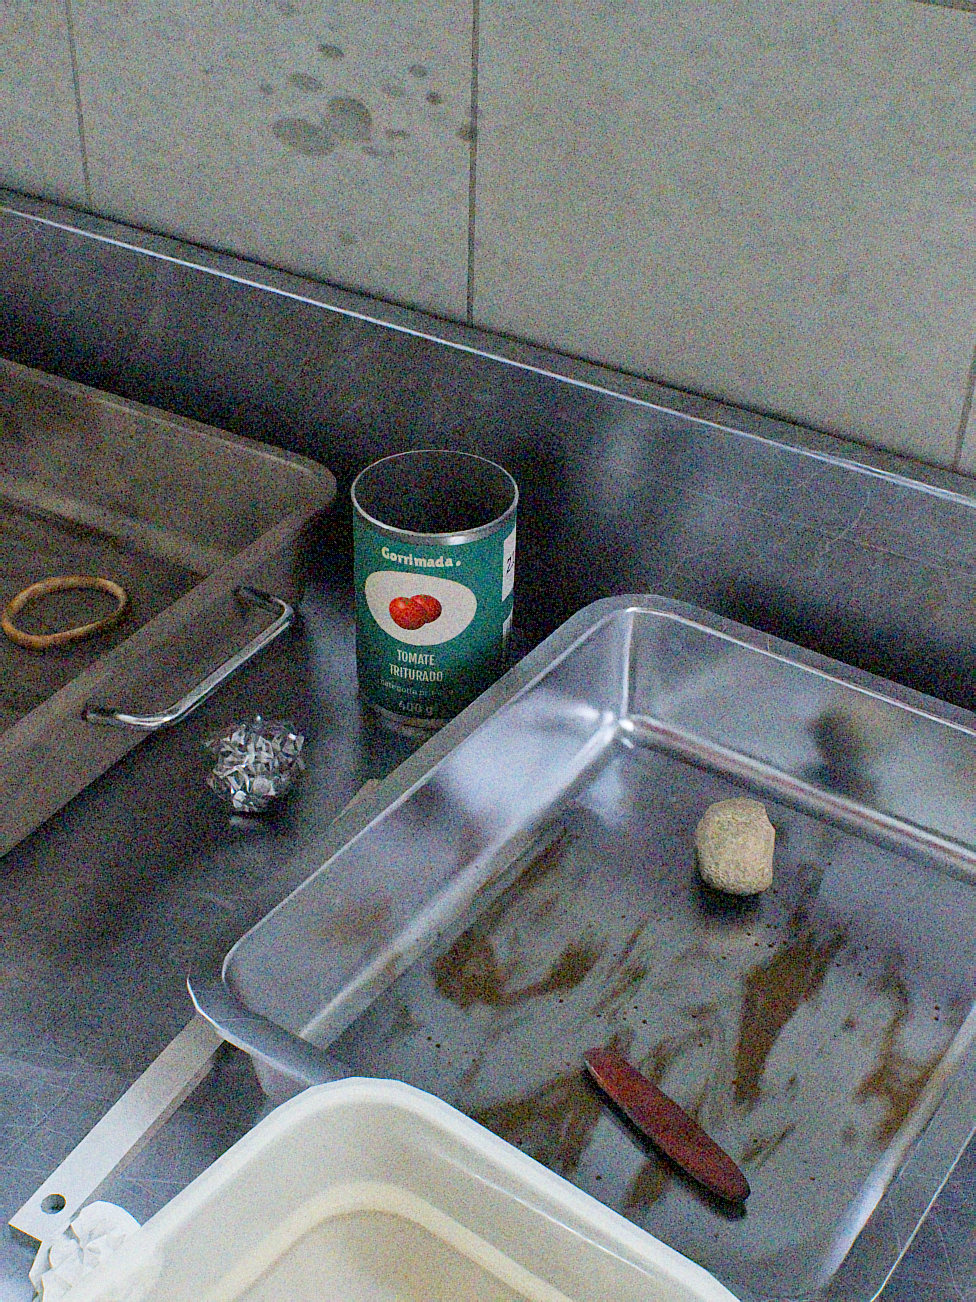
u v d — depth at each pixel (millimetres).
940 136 698
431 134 829
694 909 751
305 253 907
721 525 817
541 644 795
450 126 821
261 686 872
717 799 810
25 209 971
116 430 953
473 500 855
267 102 872
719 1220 624
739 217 763
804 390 788
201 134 905
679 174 768
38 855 770
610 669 828
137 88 913
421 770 722
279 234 910
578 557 874
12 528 981
